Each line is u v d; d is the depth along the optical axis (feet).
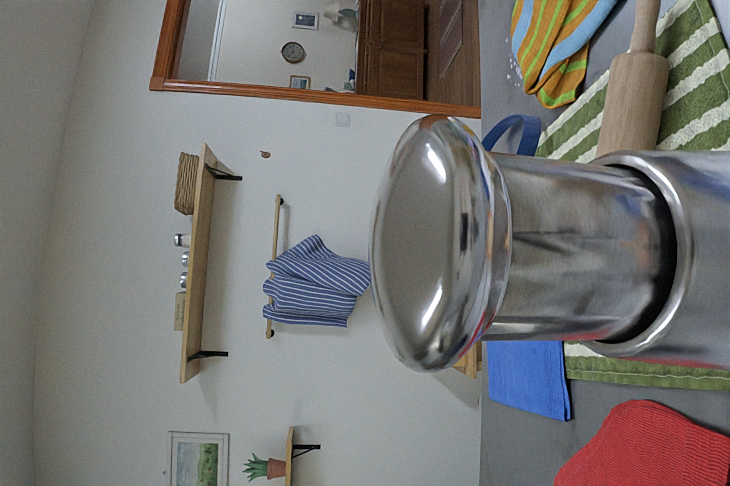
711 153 0.373
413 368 0.319
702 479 0.744
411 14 15.543
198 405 6.371
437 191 0.266
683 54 0.881
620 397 1.058
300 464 6.475
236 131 7.104
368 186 7.323
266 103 7.258
